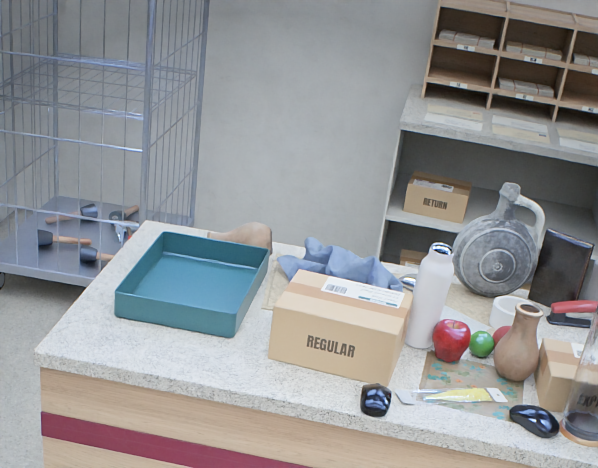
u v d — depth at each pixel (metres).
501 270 2.127
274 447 1.876
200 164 4.396
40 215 4.254
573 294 2.166
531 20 3.507
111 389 1.880
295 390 1.804
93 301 2.016
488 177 4.126
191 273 2.162
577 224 3.921
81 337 1.888
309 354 1.854
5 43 4.167
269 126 4.224
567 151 3.397
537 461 1.730
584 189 4.060
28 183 4.633
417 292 1.913
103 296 2.039
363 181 4.279
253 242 2.191
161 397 1.865
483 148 4.058
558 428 1.758
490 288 2.168
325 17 3.898
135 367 1.815
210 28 4.024
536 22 3.507
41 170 4.213
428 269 1.869
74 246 4.013
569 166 4.018
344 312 1.822
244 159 4.338
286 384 1.818
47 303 3.926
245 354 1.895
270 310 2.059
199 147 4.349
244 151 4.316
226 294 2.092
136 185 4.523
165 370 1.816
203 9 3.982
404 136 4.104
